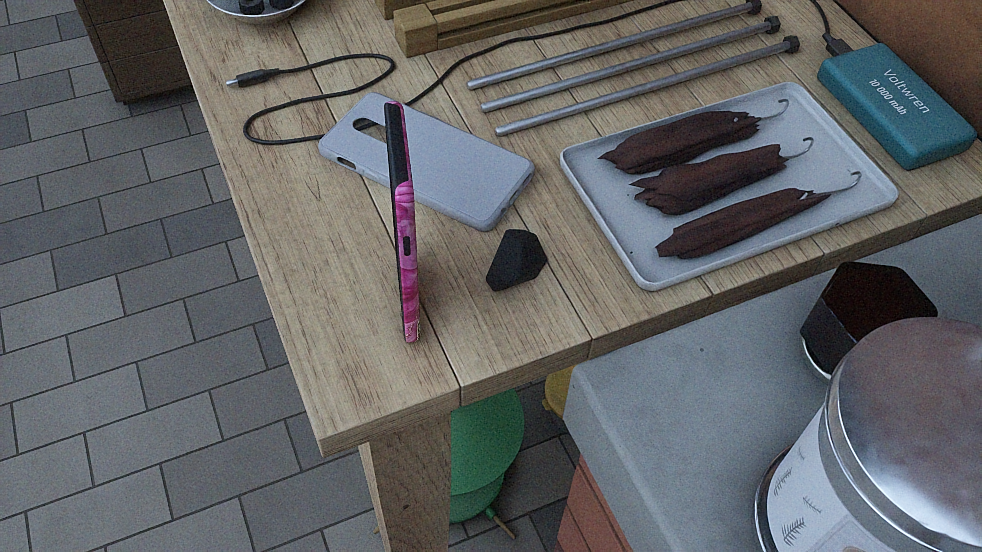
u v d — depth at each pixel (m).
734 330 0.545
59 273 1.651
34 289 1.627
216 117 0.711
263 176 0.675
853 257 0.676
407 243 0.494
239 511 1.390
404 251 0.500
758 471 0.489
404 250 0.499
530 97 0.730
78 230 1.713
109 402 1.495
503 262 0.608
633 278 0.624
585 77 0.742
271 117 0.713
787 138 0.716
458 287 0.619
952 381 0.368
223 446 1.454
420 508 0.845
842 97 0.737
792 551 0.429
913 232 0.688
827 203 0.675
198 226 1.729
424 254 0.635
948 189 0.691
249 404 1.502
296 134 0.703
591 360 0.530
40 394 1.500
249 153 0.689
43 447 1.443
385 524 0.840
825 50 0.788
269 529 1.374
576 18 0.803
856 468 0.352
